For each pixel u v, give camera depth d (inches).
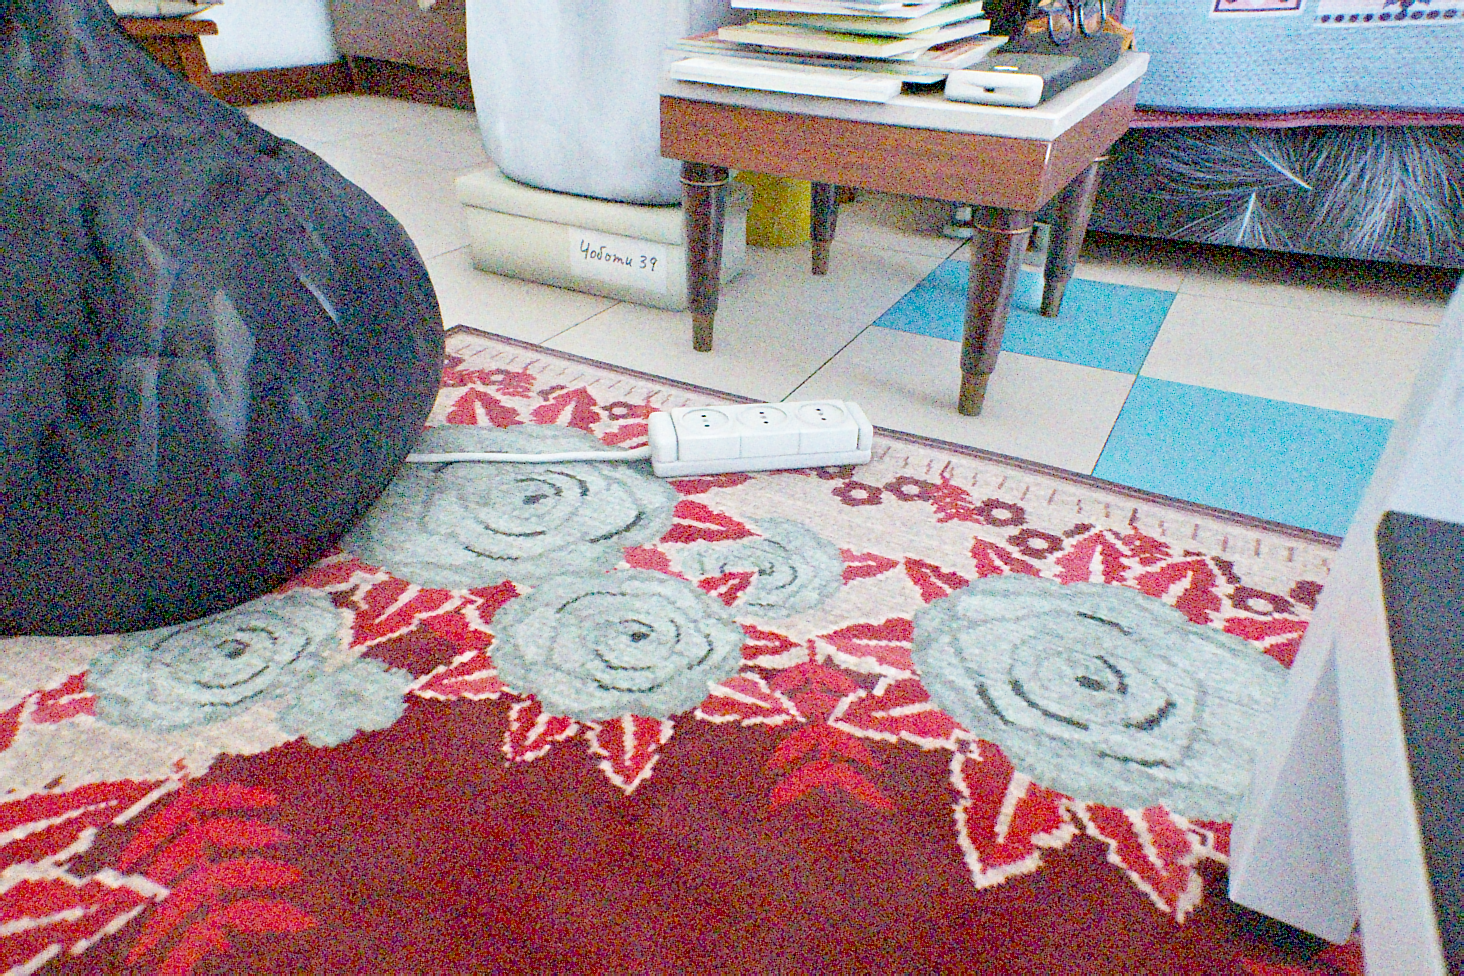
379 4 84.26
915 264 54.92
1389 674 12.53
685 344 43.98
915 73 34.69
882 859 20.10
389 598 26.95
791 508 31.58
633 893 19.25
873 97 33.56
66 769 21.89
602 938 18.46
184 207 23.80
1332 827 17.56
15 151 23.84
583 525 30.33
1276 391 41.03
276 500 24.60
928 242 58.59
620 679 24.34
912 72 34.88
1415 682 11.65
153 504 23.52
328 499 26.33
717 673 24.63
